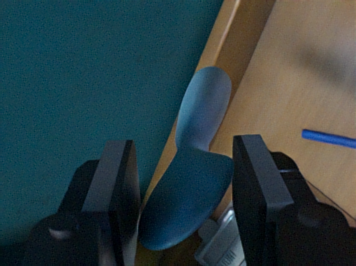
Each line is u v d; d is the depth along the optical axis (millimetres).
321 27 370
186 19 334
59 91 270
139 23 294
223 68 381
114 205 76
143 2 285
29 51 233
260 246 78
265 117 416
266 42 405
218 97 165
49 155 295
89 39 265
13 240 310
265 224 76
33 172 290
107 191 81
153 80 345
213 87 172
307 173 397
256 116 422
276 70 403
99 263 60
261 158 92
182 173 103
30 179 291
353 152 367
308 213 66
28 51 232
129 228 90
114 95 317
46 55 245
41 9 223
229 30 353
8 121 248
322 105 380
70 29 248
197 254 473
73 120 296
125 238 83
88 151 328
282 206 74
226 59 376
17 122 254
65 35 248
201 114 142
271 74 406
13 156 266
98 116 315
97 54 279
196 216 86
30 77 244
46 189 311
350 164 370
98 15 260
